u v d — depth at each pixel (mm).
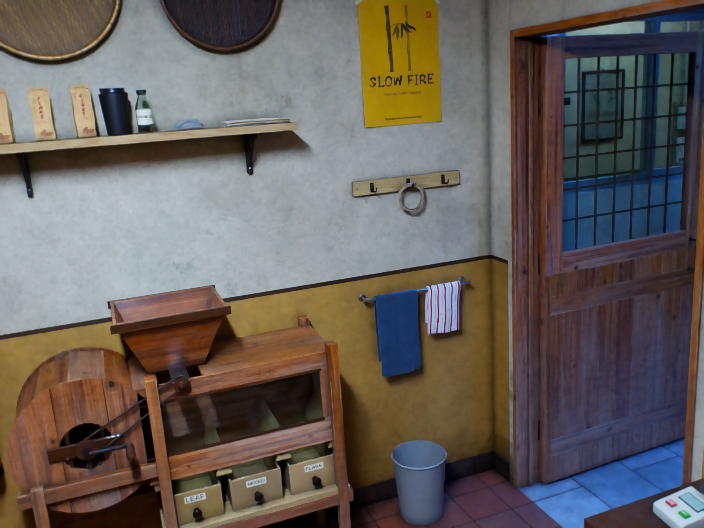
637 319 3249
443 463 2962
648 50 2955
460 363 3206
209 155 2587
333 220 2825
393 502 3177
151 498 2704
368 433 3097
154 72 2456
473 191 3044
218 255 2677
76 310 2523
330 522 3059
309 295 2853
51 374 2321
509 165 2899
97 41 2325
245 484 2499
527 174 2884
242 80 2575
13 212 2379
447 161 2965
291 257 2790
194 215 2611
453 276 3095
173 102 2500
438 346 3141
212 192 2619
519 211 2907
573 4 2387
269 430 2471
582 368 3169
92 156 2436
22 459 2174
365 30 2710
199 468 2403
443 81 2881
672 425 3500
